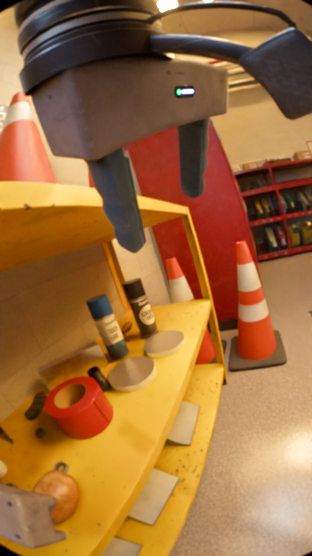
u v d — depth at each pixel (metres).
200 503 0.302
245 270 0.922
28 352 0.456
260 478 0.328
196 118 0.087
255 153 2.887
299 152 2.235
